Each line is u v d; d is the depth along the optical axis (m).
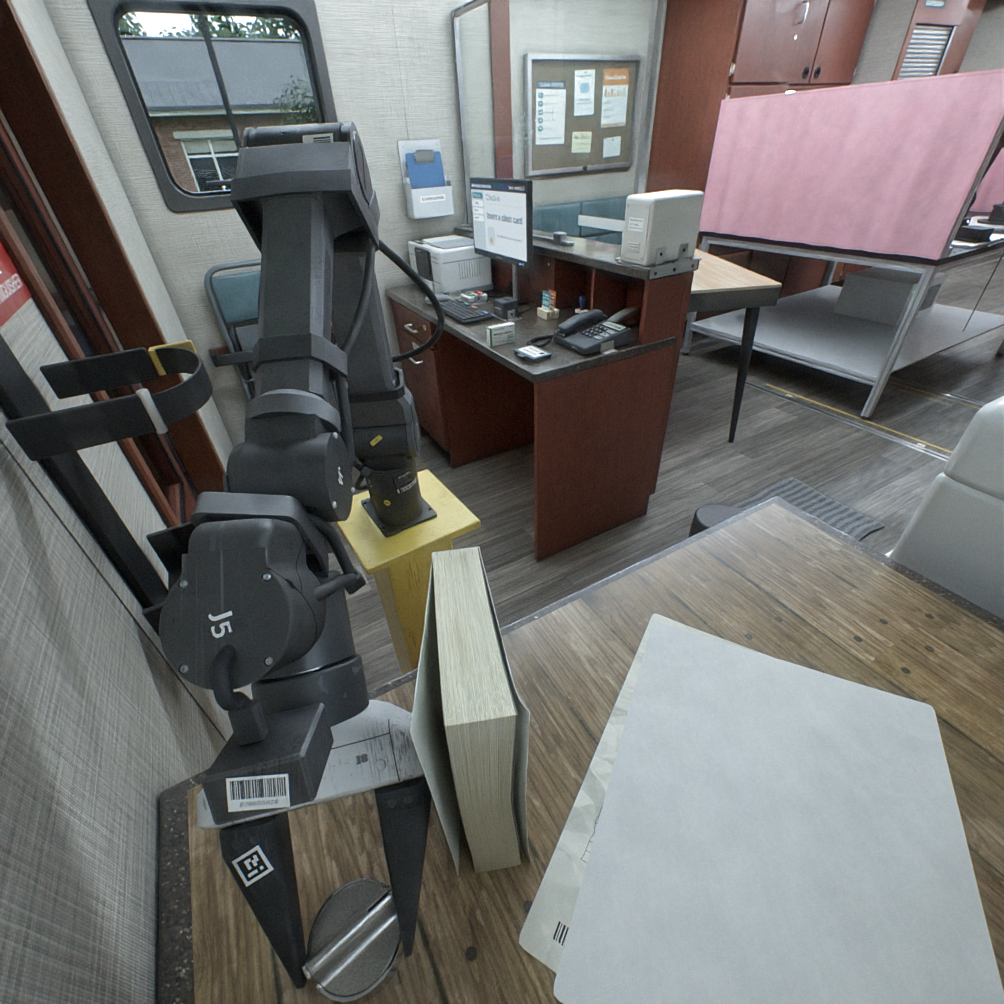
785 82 2.978
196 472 1.434
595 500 1.815
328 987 0.262
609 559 1.824
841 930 0.278
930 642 0.430
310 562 0.290
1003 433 0.442
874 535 1.858
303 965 0.259
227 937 0.291
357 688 0.280
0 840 0.212
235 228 1.936
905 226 2.144
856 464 2.248
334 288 0.476
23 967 0.200
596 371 1.495
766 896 0.293
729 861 0.307
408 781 0.281
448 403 2.190
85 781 0.285
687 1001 0.259
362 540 0.639
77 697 0.308
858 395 2.811
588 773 0.355
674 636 0.447
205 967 0.280
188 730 0.470
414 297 2.163
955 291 4.371
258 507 0.251
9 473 0.326
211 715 0.549
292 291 0.319
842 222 2.337
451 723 0.204
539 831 0.327
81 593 0.363
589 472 1.718
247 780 0.200
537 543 1.777
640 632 0.454
